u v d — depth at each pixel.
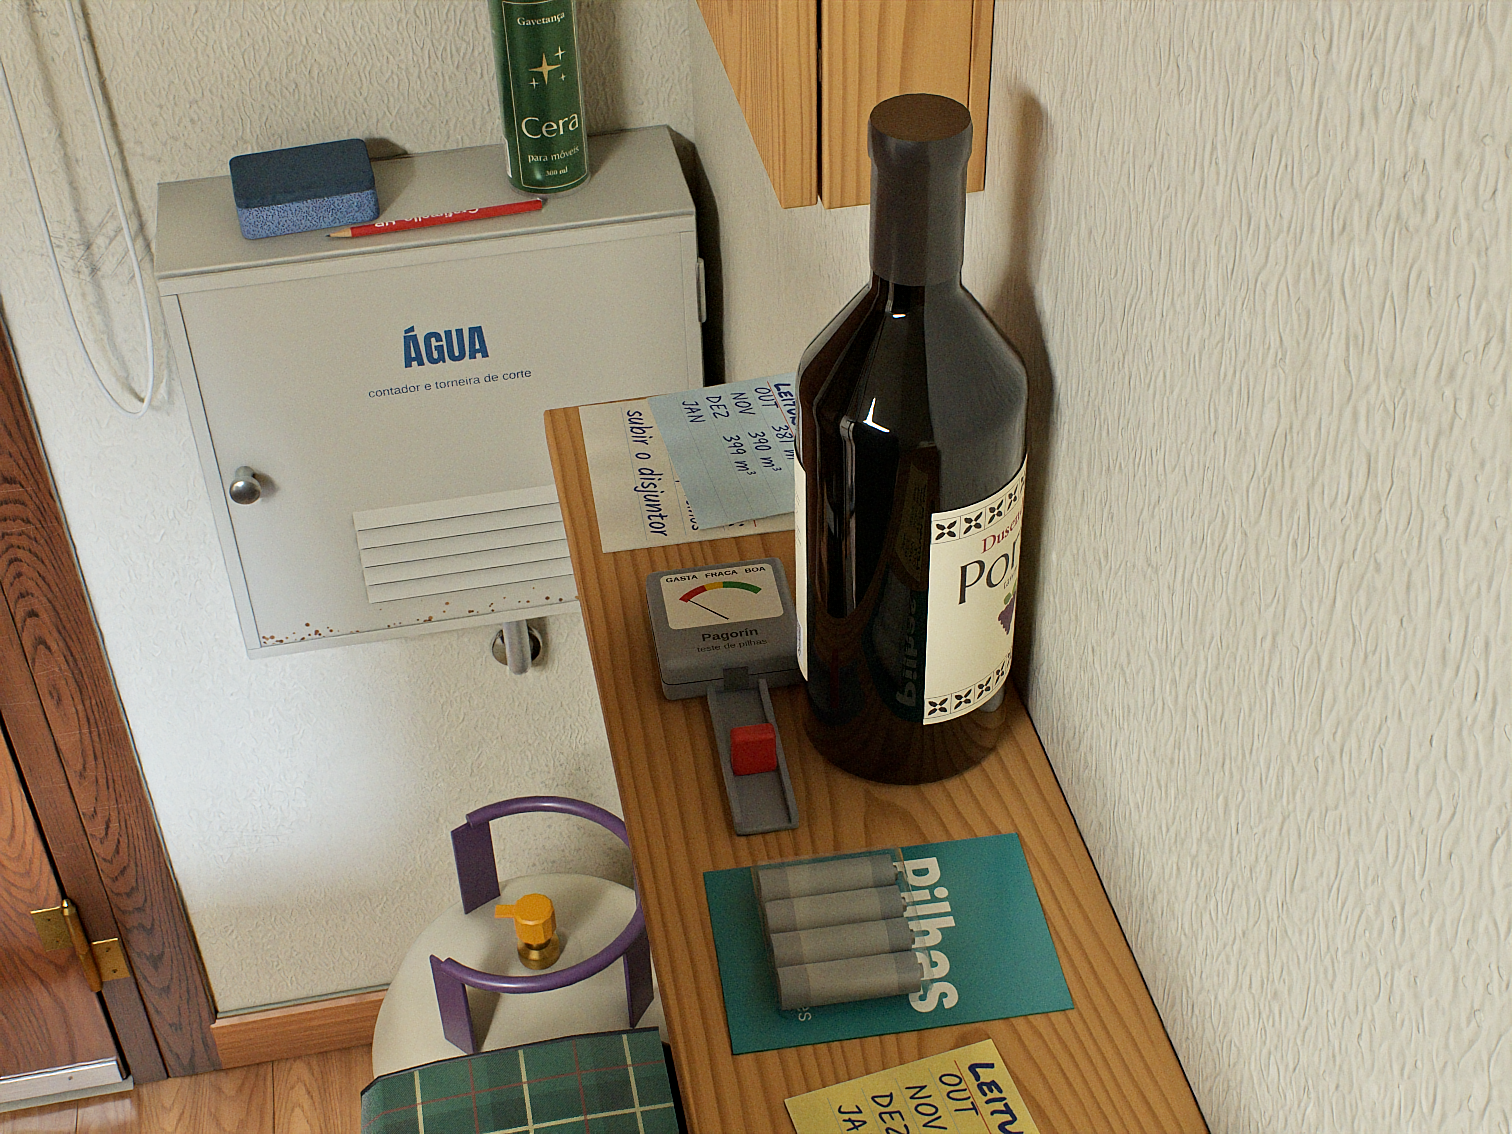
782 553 0.897
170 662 1.755
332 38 1.435
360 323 1.432
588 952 1.660
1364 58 0.455
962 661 0.750
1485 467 0.428
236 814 1.881
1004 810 0.778
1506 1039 0.455
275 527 1.527
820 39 0.726
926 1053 0.694
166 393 1.588
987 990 0.713
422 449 1.510
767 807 0.778
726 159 1.398
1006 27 0.716
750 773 0.789
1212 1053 0.657
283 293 1.406
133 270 1.516
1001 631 0.758
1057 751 0.787
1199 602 0.609
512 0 1.353
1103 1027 0.701
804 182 0.756
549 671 1.847
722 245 1.476
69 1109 2.051
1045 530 0.759
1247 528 0.563
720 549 0.900
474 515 1.557
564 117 1.413
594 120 1.514
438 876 1.986
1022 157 0.720
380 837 1.937
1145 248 0.610
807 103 0.736
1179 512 0.614
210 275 1.385
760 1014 0.707
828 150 0.749
